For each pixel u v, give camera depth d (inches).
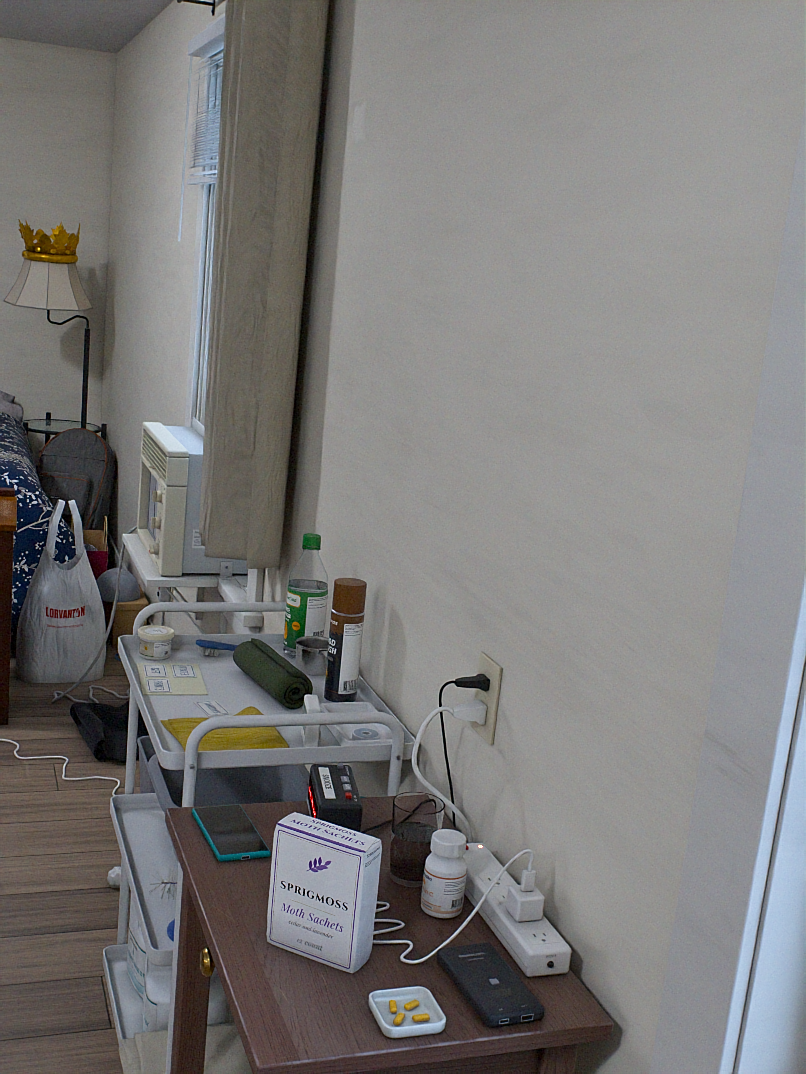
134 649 93.46
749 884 45.90
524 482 65.93
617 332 56.99
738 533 46.85
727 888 47.17
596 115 59.16
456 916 62.03
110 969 97.66
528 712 65.06
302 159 100.12
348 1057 50.61
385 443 86.95
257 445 103.91
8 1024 94.86
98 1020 96.38
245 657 89.00
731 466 48.55
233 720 73.09
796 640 43.76
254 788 97.28
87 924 109.35
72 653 165.23
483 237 71.49
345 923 55.90
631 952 55.02
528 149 66.09
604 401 58.02
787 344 44.28
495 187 70.02
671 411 52.64
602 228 58.45
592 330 59.21
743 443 47.84
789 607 43.96
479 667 70.51
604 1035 54.54
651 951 53.47
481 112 72.04
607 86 58.21
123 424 216.77
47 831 125.16
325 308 101.33
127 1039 85.95
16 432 205.99
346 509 95.19
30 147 233.08
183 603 94.53
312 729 77.76
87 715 147.54
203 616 147.16
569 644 60.91
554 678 62.35
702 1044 48.55
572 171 61.36
